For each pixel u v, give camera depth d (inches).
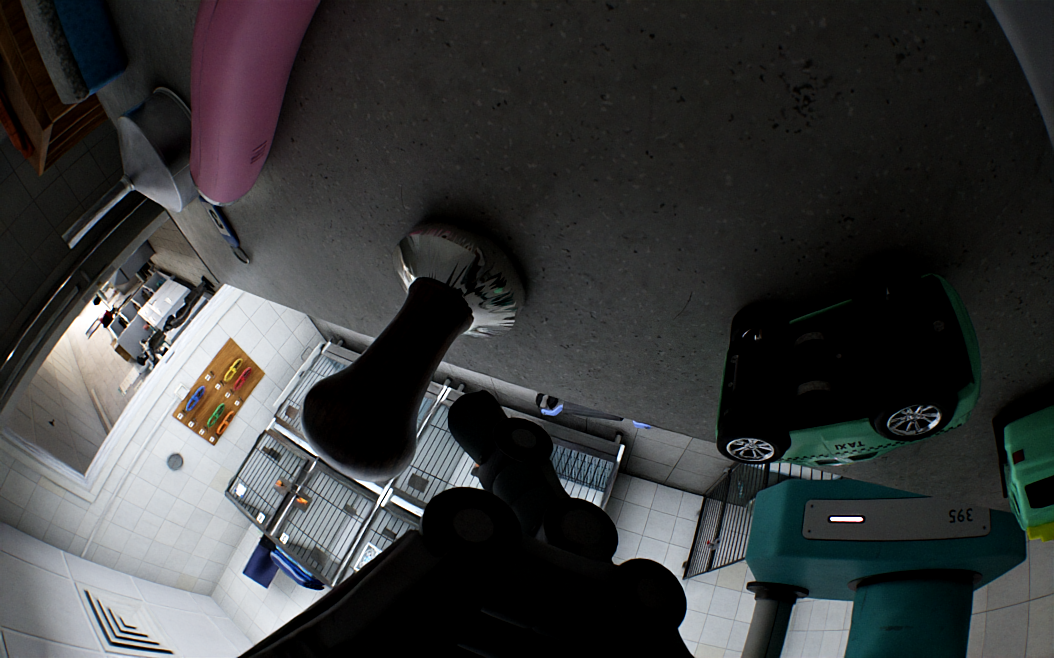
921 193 2.36
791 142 2.83
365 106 4.53
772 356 4.00
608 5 2.64
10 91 7.01
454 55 3.57
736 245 3.97
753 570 13.54
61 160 38.34
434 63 3.72
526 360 7.87
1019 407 2.80
